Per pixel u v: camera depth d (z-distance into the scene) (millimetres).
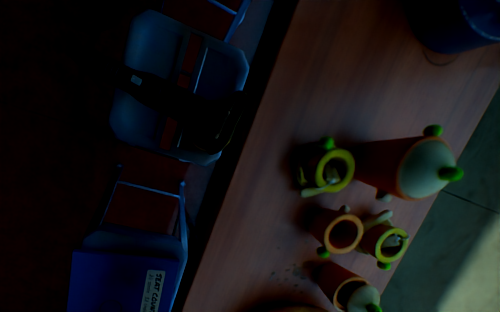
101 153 1256
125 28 1128
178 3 1138
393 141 249
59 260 1368
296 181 290
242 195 282
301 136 275
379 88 276
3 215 1254
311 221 298
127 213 1364
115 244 602
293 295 336
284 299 335
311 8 241
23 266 1342
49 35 1086
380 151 253
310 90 263
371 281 354
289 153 278
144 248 618
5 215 1255
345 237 287
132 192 1337
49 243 1333
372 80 272
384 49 265
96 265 587
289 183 289
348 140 287
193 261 319
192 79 529
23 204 1256
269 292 327
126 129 535
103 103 1195
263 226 298
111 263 593
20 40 1073
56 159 1226
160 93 437
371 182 268
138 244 609
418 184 224
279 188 288
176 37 504
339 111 275
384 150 248
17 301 1390
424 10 243
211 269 302
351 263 338
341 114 277
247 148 268
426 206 334
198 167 1364
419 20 252
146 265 610
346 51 259
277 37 259
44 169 1229
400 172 228
